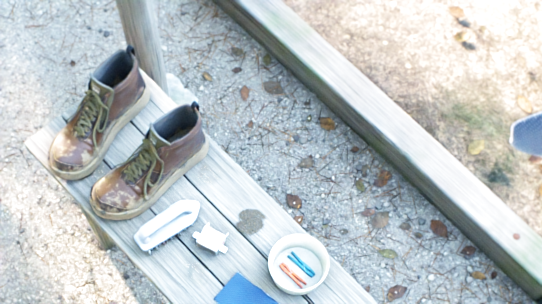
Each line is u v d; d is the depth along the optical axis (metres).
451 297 2.184
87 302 2.205
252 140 2.320
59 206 2.277
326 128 2.319
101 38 2.420
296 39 2.284
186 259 1.757
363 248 2.226
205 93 2.362
